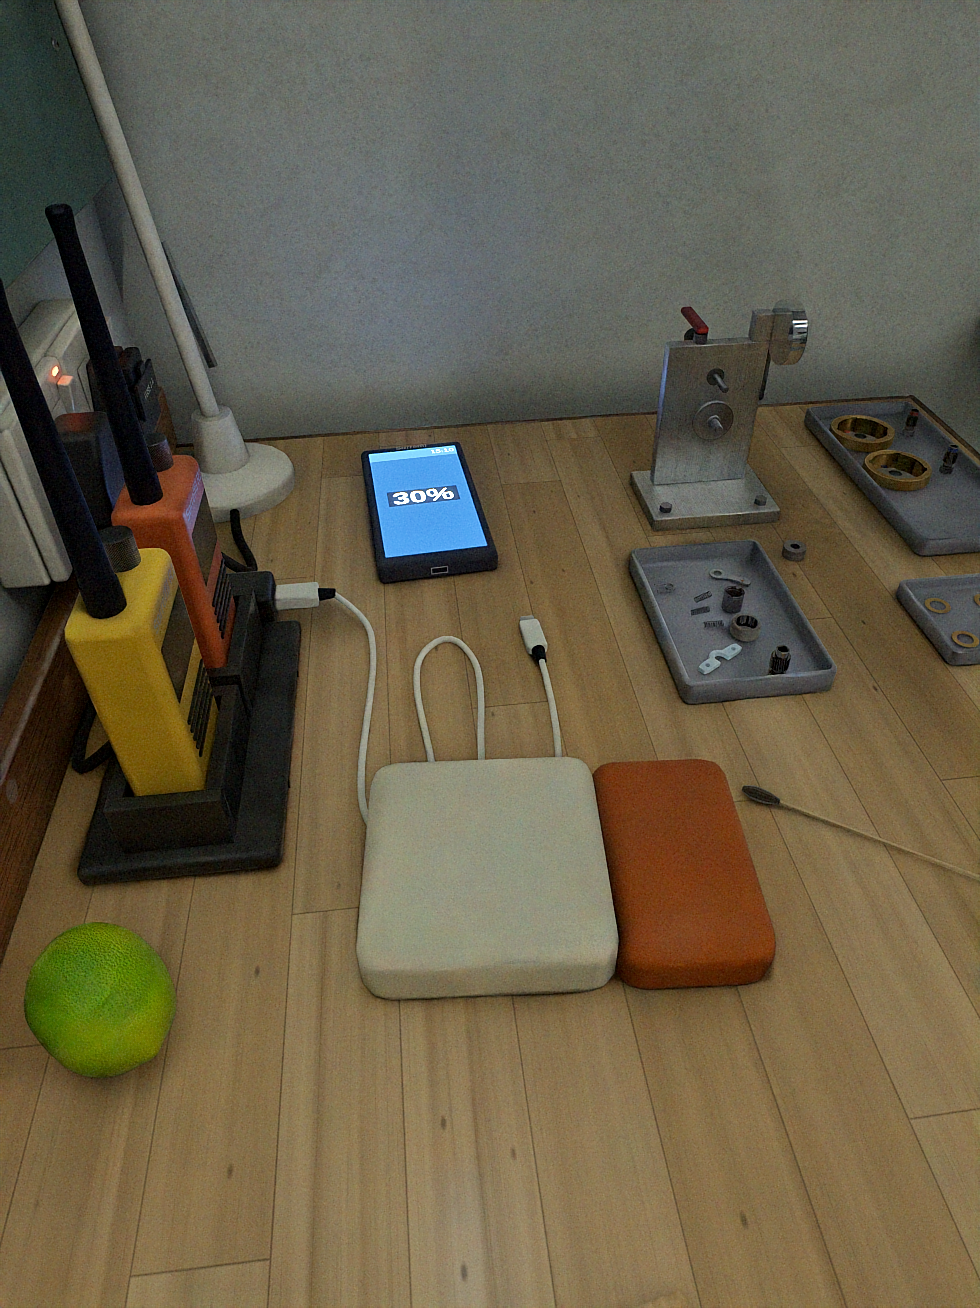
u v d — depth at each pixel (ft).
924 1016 1.102
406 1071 1.062
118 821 1.212
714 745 1.465
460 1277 0.899
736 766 1.429
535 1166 0.979
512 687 1.582
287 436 2.350
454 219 2.130
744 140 2.087
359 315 2.255
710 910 1.103
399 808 1.216
